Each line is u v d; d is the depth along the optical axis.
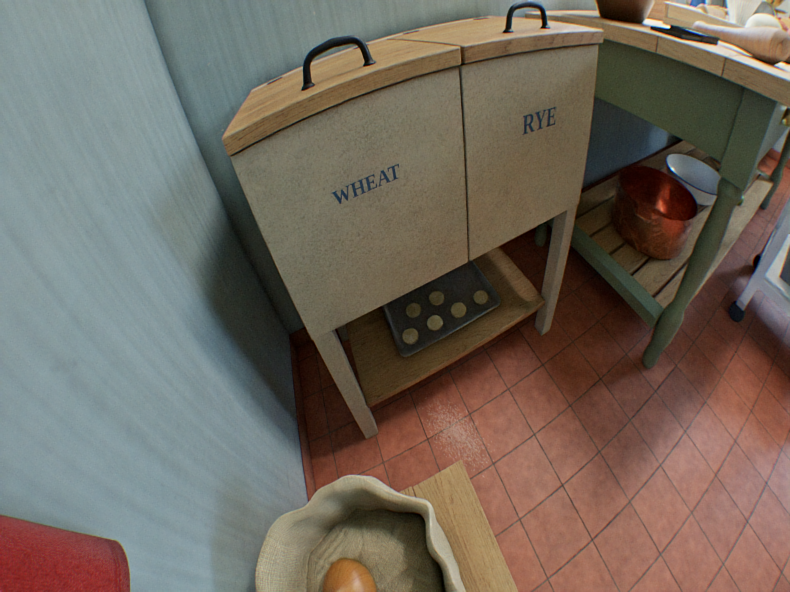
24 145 0.158
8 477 0.095
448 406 0.881
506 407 0.832
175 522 0.259
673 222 0.711
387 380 0.827
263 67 0.639
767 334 0.619
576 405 0.770
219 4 0.519
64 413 0.165
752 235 0.905
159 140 0.467
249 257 0.891
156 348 0.341
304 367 1.091
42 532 0.087
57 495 0.131
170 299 0.409
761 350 0.601
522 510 0.639
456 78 0.407
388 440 0.852
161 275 0.399
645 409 0.683
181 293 0.449
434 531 0.286
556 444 0.719
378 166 0.440
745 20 0.373
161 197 0.445
